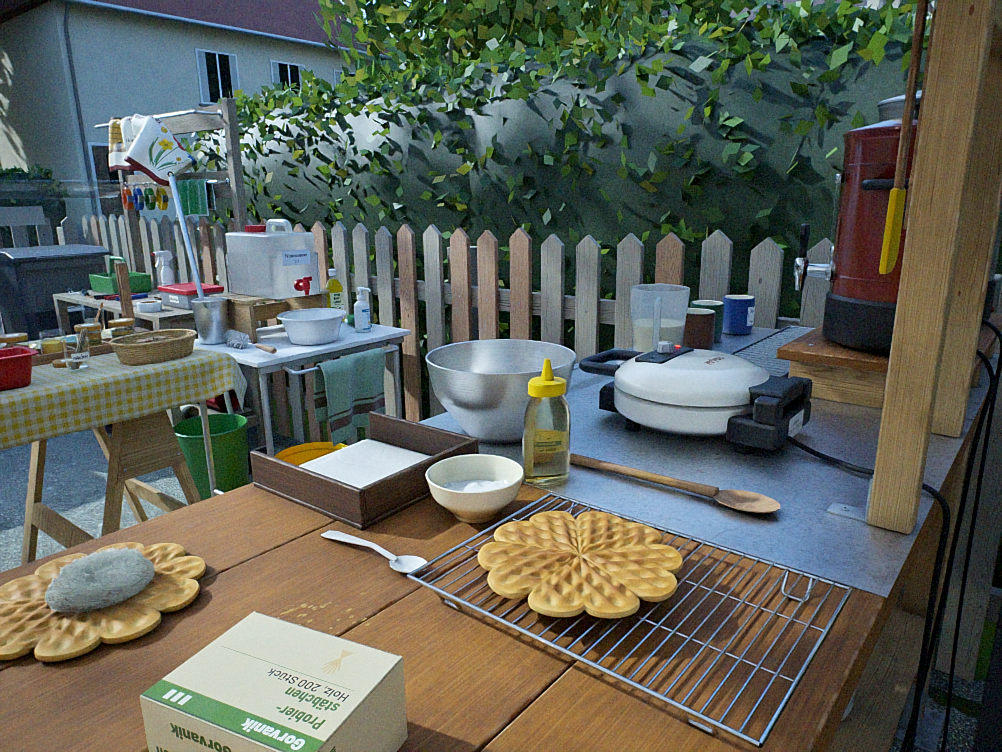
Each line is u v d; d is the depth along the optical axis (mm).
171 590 591
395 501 746
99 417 1775
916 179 625
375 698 401
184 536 706
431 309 2605
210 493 2739
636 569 574
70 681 497
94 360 1986
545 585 553
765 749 431
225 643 441
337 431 2297
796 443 899
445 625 557
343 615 572
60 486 3000
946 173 610
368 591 606
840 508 744
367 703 394
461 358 1046
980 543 1613
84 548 685
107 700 478
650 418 938
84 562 605
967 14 578
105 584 563
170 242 3781
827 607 576
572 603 534
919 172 622
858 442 944
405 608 580
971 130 593
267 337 2477
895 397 672
